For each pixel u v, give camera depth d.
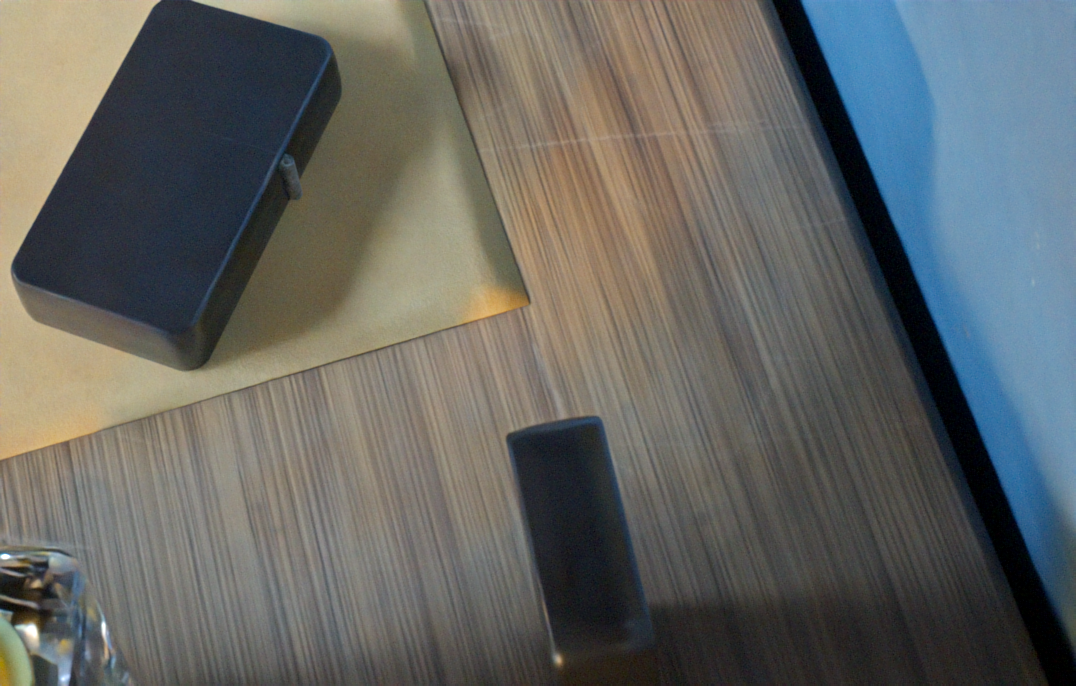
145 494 0.404
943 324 0.394
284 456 0.403
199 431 0.408
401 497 0.395
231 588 0.392
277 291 0.420
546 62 0.435
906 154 0.389
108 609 0.394
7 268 0.432
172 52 0.434
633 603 0.318
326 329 0.414
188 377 0.414
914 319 0.413
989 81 0.332
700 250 0.410
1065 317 0.325
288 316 0.417
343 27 0.446
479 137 0.429
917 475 0.382
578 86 0.431
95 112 0.430
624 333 0.404
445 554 0.389
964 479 0.382
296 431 0.405
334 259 0.421
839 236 0.406
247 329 0.417
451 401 0.403
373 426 0.403
